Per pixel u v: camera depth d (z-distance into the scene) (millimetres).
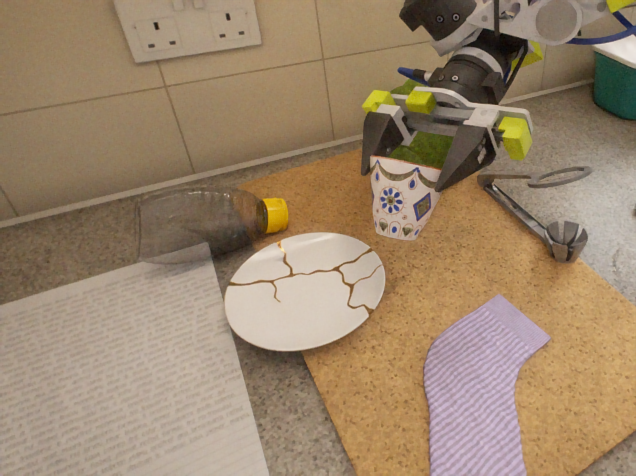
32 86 569
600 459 414
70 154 623
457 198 686
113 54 591
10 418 430
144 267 574
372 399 448
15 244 600
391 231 420
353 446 414
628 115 878
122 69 604
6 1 522
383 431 425
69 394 449
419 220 423
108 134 633
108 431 423
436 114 463
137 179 678
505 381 461
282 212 605
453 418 431
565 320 523
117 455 408
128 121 636
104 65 593
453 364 474
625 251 615
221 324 513
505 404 443
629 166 767
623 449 421
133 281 557
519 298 546
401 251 600
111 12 570
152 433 423
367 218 647
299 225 633
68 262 578
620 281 574
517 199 693
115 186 669
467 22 460
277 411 441
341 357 481
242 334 476
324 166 740
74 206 655
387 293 547
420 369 473
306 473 400
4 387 453
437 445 412
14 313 519
